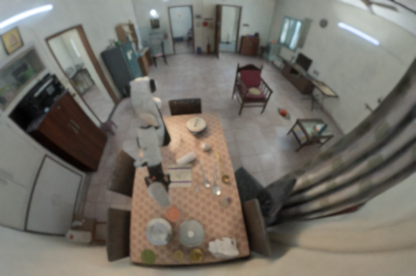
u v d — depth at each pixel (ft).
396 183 0.520
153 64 14.223
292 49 10.744
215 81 10.862
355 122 5.828
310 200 2.669
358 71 4.491
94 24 4.791
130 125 7.878
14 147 1.578
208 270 2.041
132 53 7.720
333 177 2.015
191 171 3.449
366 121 1.137
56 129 3.372
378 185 0.920
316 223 2.347
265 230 2.072
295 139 7.038
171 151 3.822
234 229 2.584
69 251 1.823
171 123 4.497
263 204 2.975
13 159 1.508
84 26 4.033
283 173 5.814
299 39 8.868
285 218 3.804
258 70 7.220
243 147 6.758
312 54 8.352
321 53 7.298
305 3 5.948
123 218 2.596
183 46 19.125
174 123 4.493
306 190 2.891
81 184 4.993
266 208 2.630
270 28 12.948
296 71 10.805
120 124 7.981
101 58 6.532
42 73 2.479
